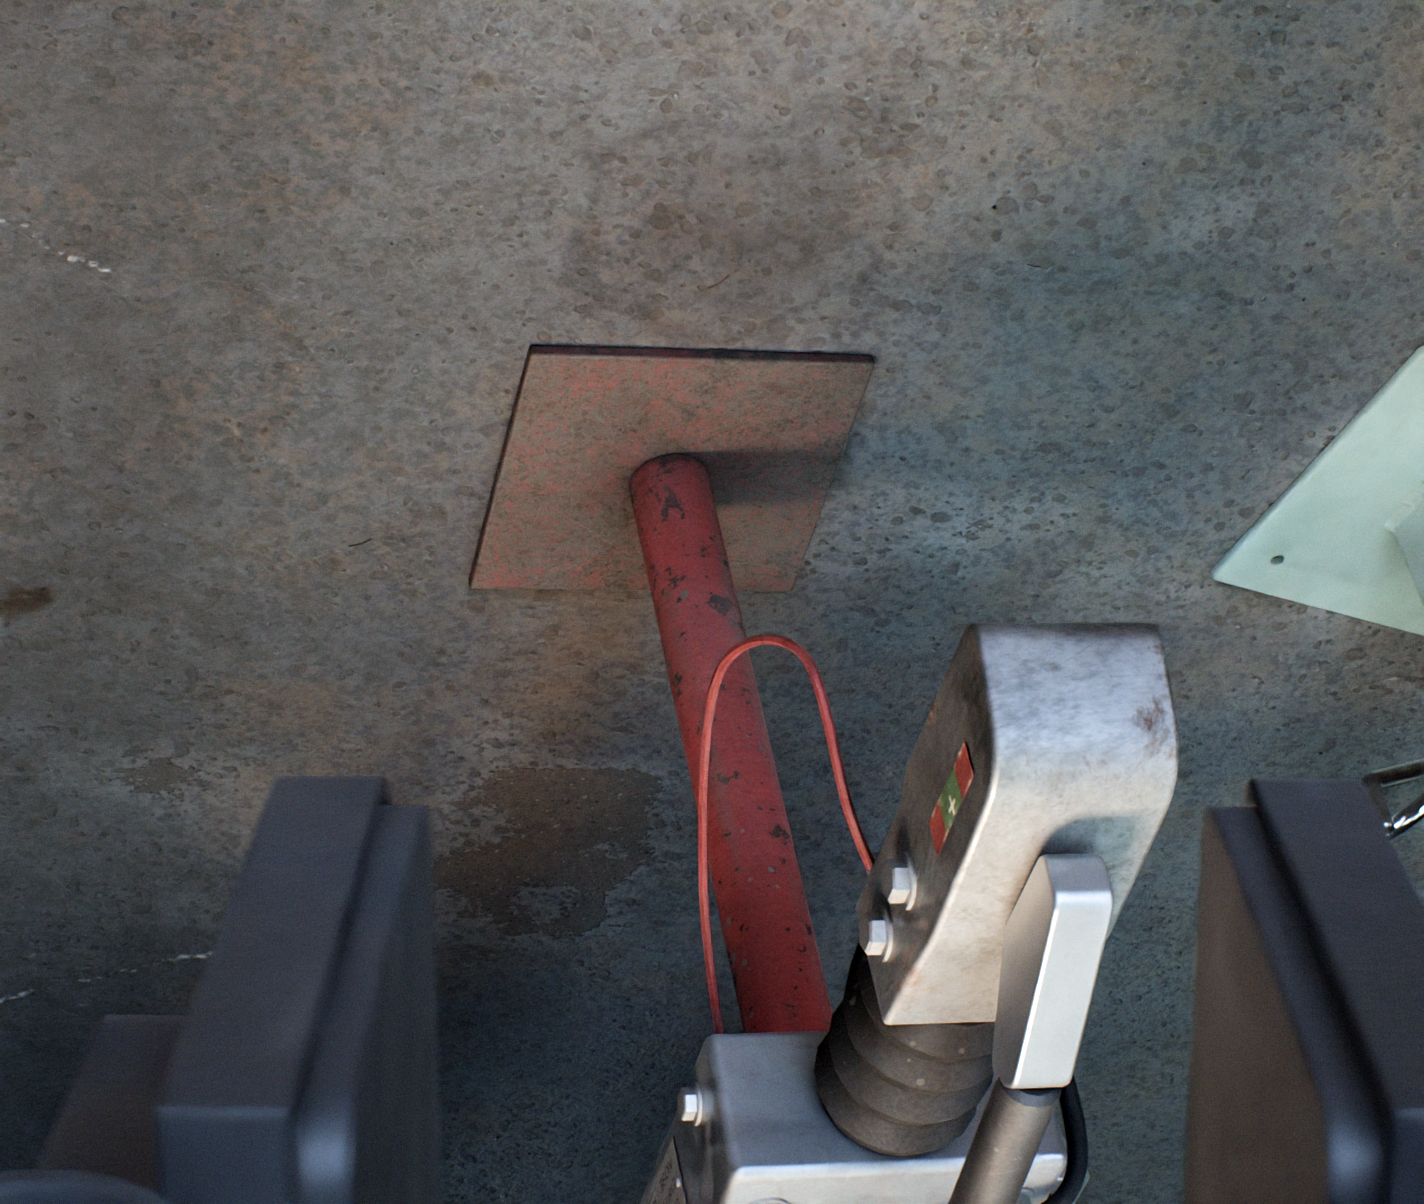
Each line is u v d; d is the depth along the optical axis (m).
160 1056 0.150
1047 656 1.274
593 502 1.820
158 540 1.795
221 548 1.809
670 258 1.703
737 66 1.613
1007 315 1.777
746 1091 1.455
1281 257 1.779
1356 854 0.152
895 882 1.333
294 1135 0.128
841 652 1.969
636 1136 2.340
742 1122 1.445
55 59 1.537
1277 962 0.143
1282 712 2.091
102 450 1.736
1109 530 1.927
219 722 1.919
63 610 1.824
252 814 1.989
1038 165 1.698
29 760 1.916
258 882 0.148
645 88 1.614
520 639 1.910
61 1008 2.107
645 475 1.797
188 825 1.987
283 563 1.826
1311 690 2.079
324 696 1.918
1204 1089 0.162
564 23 1.575
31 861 1.988
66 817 1.961
